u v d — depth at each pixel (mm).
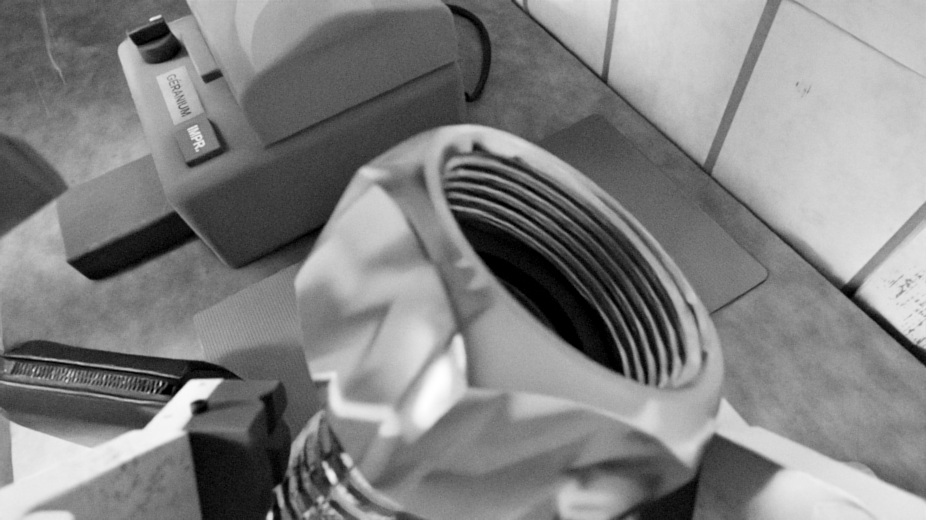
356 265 62
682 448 57
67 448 364
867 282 376
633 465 57
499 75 516
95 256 419
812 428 324
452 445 54
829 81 325
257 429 80
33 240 465
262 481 83
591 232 91
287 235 419
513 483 59
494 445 54
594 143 455
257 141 363
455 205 86
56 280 440
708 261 386
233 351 386
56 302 428
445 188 78
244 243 403
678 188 422
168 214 426
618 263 89
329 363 66
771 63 355
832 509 61
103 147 519
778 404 333
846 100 322
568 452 55
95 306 422
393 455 56
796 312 363
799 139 364
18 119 554
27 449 366
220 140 367
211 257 436
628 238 87
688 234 399
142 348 398
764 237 395
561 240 93
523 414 51
